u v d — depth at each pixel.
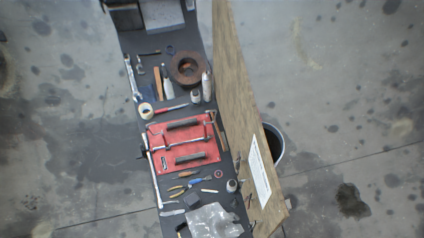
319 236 2.820
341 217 2.863
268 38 3.308
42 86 3.161
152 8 2.414
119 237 2.817
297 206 2.888
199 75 2.246
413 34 3.262
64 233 2.826
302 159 3.001
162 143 2.036
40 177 2.950
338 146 3.031
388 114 3.101
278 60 3.253
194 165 2.000
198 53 2.347
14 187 2.925
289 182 2.945
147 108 2.099
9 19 3.279
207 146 2.032
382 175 2.958
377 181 2.944
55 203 2.892
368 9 3.335
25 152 3.005
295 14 3.356
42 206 2.885
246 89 1.237
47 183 2.937
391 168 2.973
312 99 3.151
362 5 3.346
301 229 2.836
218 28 1.542
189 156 1.959
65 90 3.160
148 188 2.930
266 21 3.347
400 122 3.078
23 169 2.966
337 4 3.360
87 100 3.141
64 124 3.079
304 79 3.202
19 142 3.027
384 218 2.860
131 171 2.970
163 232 1.904
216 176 1.992
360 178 2.952
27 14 3.300
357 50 3.257
